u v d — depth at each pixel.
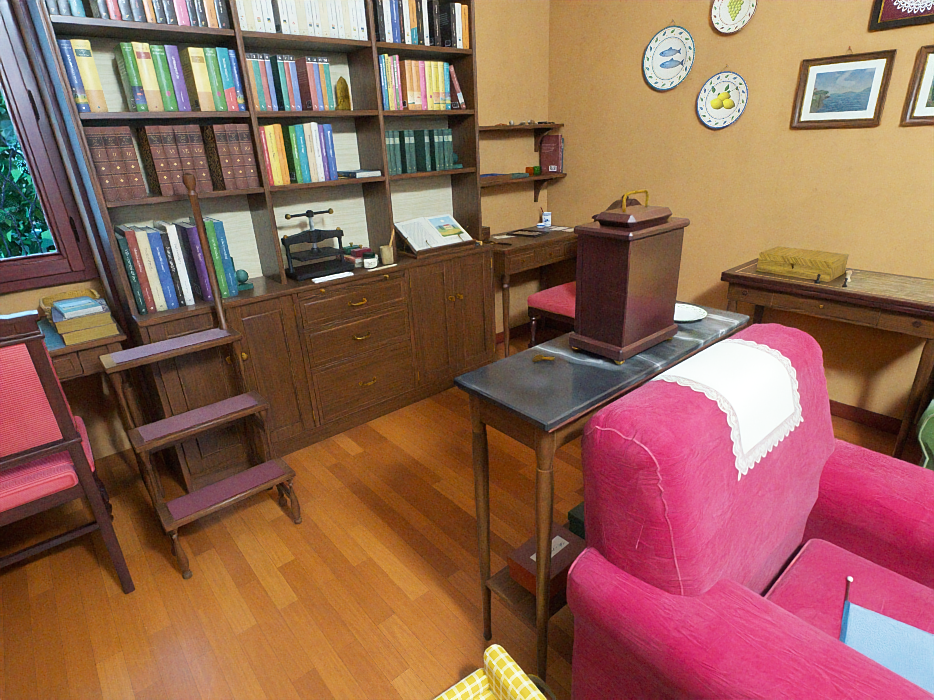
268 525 2.076
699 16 2.636
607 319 1.272
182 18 1.887
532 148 3.488
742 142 2.649
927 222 2.199
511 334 3.829
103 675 1.511
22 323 1.416
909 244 2.264
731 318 1.554
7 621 1.699
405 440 2.617
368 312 2.596
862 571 1.227
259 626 1.644
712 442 0.988
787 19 2.366
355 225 2.782
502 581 1.466
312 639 1.594
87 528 1.886
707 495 0.973
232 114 2.061
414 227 2.864
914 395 2.062
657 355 1.325
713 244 2.905
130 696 1.450
